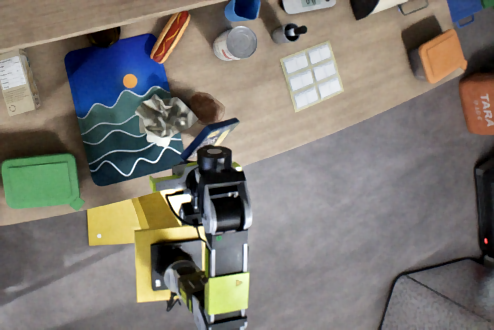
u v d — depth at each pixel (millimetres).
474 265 1585
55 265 1674
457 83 1939
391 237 1754
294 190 1792
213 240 562
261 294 1681
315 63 1002
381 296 1683
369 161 1833
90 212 1722
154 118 948
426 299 1411
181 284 765
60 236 1704
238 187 622
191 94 975
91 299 1648
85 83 966
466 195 1810
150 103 945
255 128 966
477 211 1791
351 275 1708
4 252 1672
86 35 989
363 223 1767
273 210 1770
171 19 980
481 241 1722
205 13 1015
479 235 1760
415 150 1853
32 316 1613
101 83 968
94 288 1660
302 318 1655
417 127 1879
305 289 1690
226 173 605
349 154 1837
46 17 361
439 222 1775
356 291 1689
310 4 1016
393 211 1783
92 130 946
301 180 1803
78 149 937
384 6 973
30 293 1638
